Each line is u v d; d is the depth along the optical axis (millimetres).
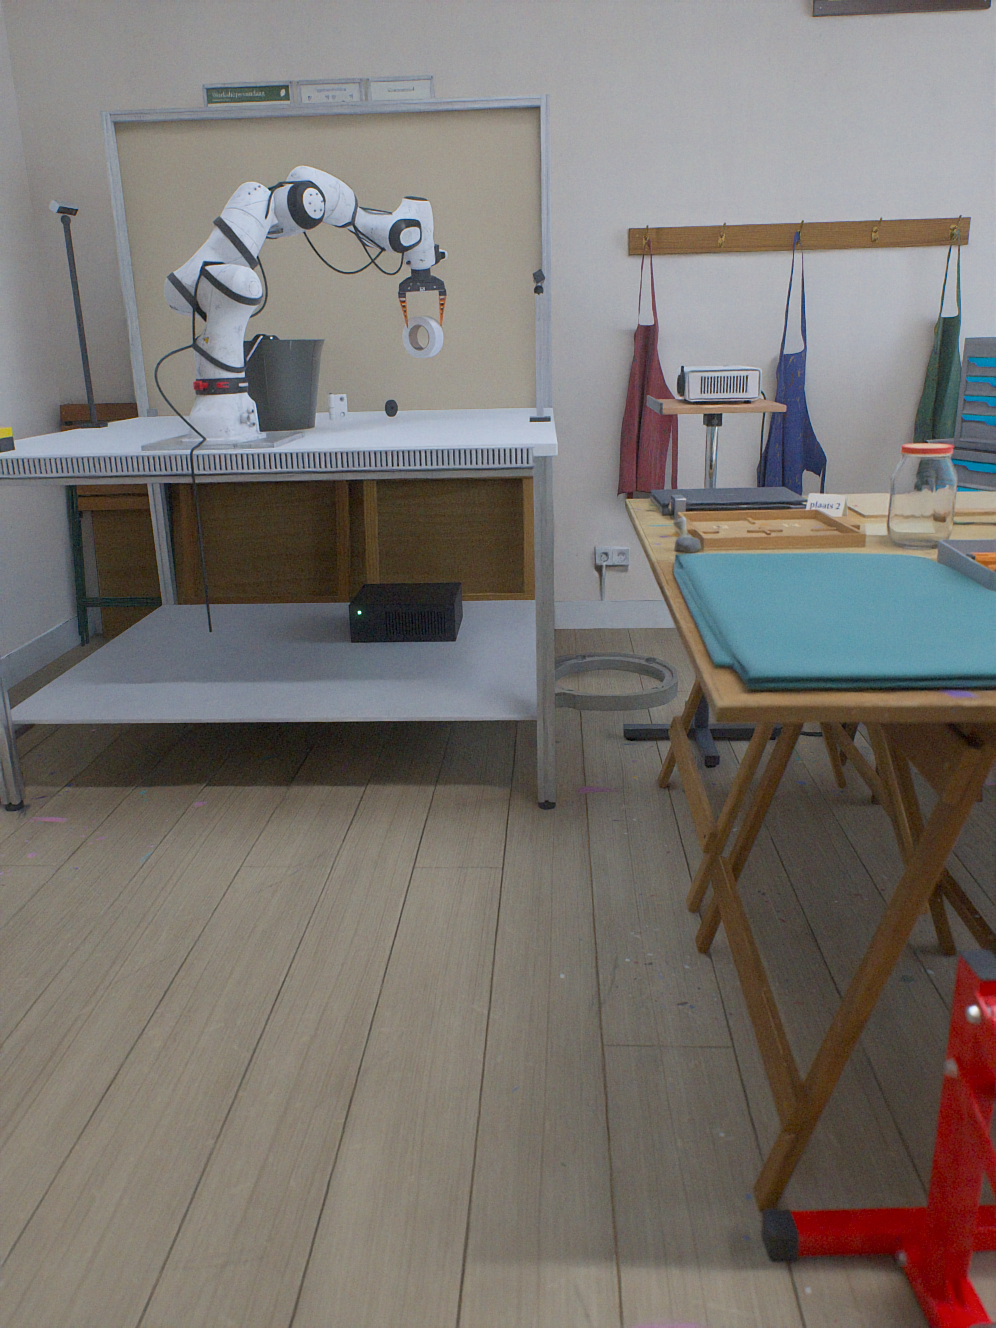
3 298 3605
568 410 3921
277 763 2891
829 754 2620
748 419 3894
